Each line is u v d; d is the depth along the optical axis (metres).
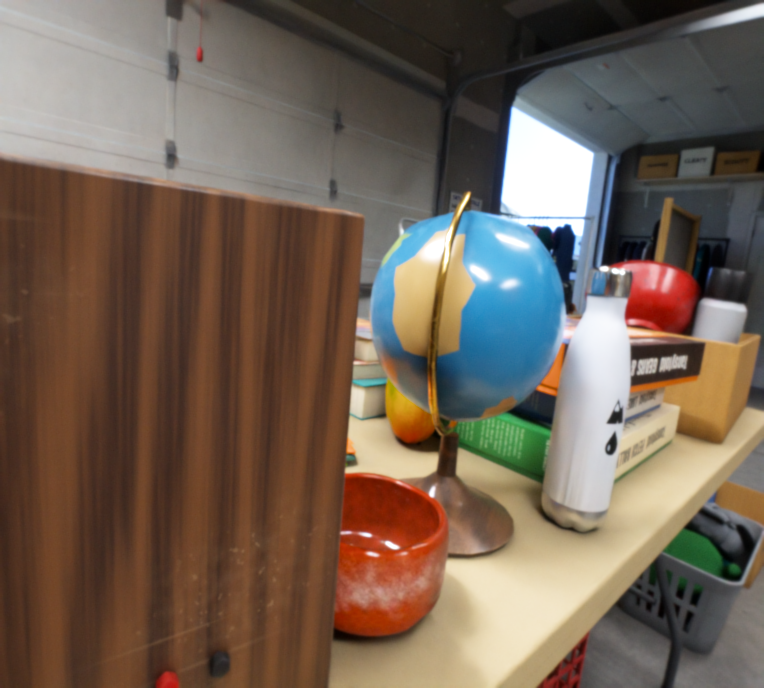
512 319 0.374
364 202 3.788
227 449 0.204
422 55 4.021
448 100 4.143
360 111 3.612
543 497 0.516
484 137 4.770
